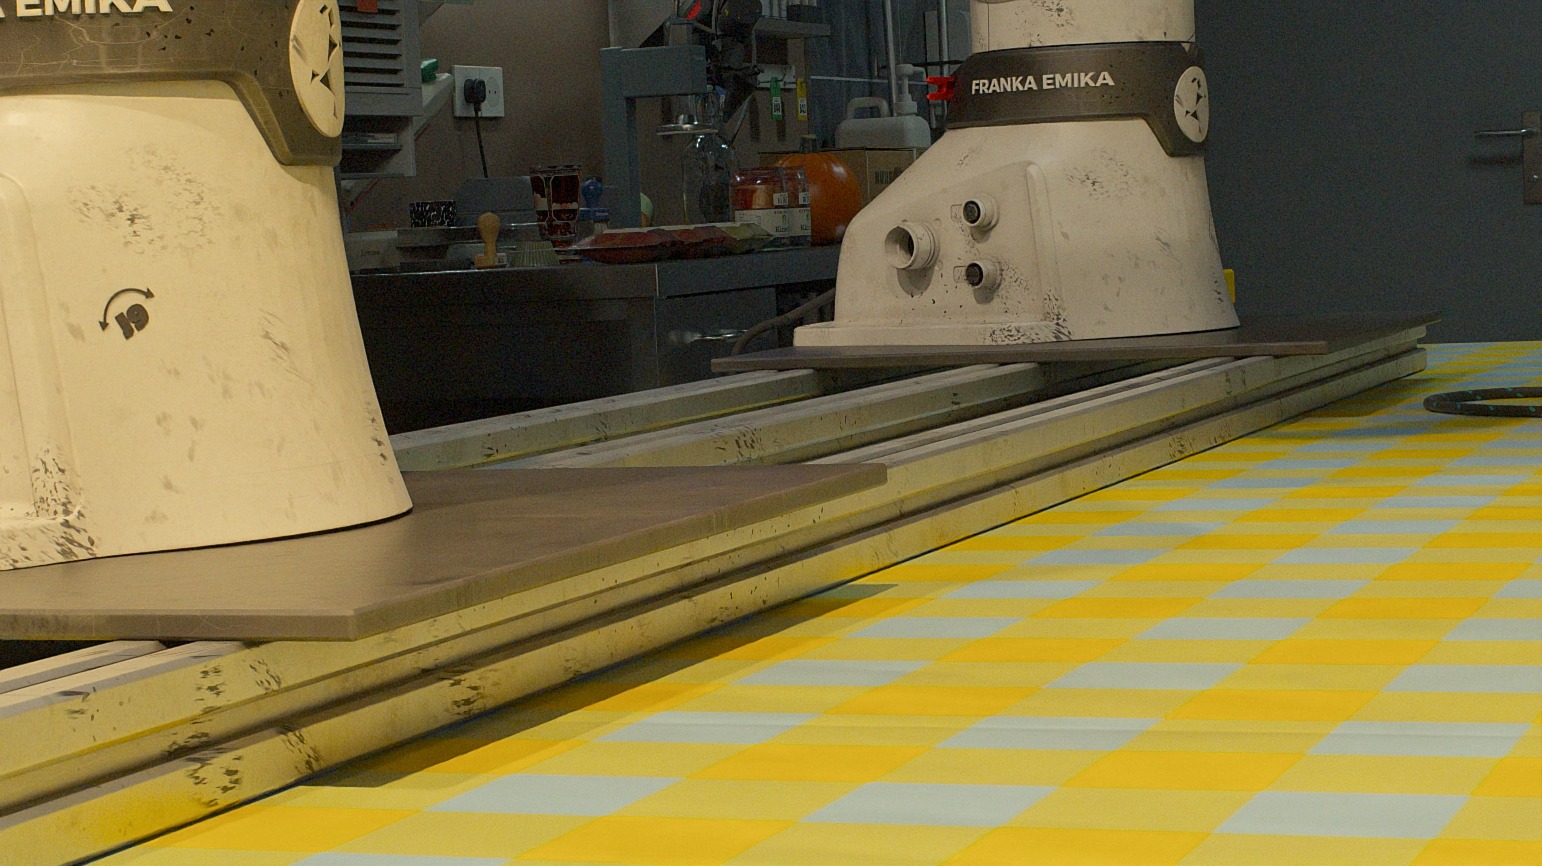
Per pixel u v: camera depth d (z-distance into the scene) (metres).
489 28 5.310
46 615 0.606
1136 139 1.520
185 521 0.707
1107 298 1.511
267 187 0.733
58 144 0.704
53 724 0.533
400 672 0.657
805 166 5.047
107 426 0.701
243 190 0.727
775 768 0.603
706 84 5.192
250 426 0.721
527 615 0.703
